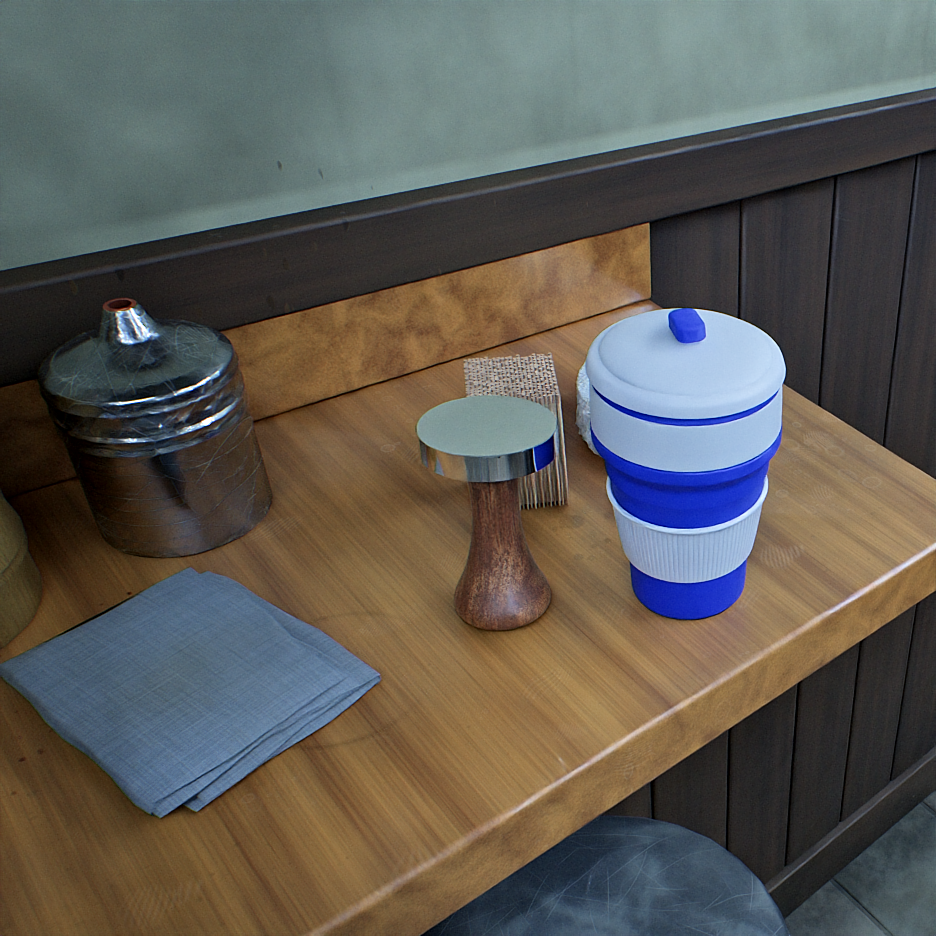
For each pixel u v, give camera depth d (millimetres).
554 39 643
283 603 488
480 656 476
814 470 622
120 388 457
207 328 503
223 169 541
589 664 480
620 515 478
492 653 478
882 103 866
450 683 462
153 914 365
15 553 448
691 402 426
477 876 415
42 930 356
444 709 450
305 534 527
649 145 724
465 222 633
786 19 768
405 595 501
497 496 459
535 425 457
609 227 711
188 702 417
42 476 528
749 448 451
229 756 403
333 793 411
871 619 560
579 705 460
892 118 872
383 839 398
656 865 783
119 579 488
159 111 510
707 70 736
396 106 591
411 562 520
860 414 1061
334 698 437
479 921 732
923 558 574
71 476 538
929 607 1373
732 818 1238
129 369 462
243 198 554
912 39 874
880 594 555
